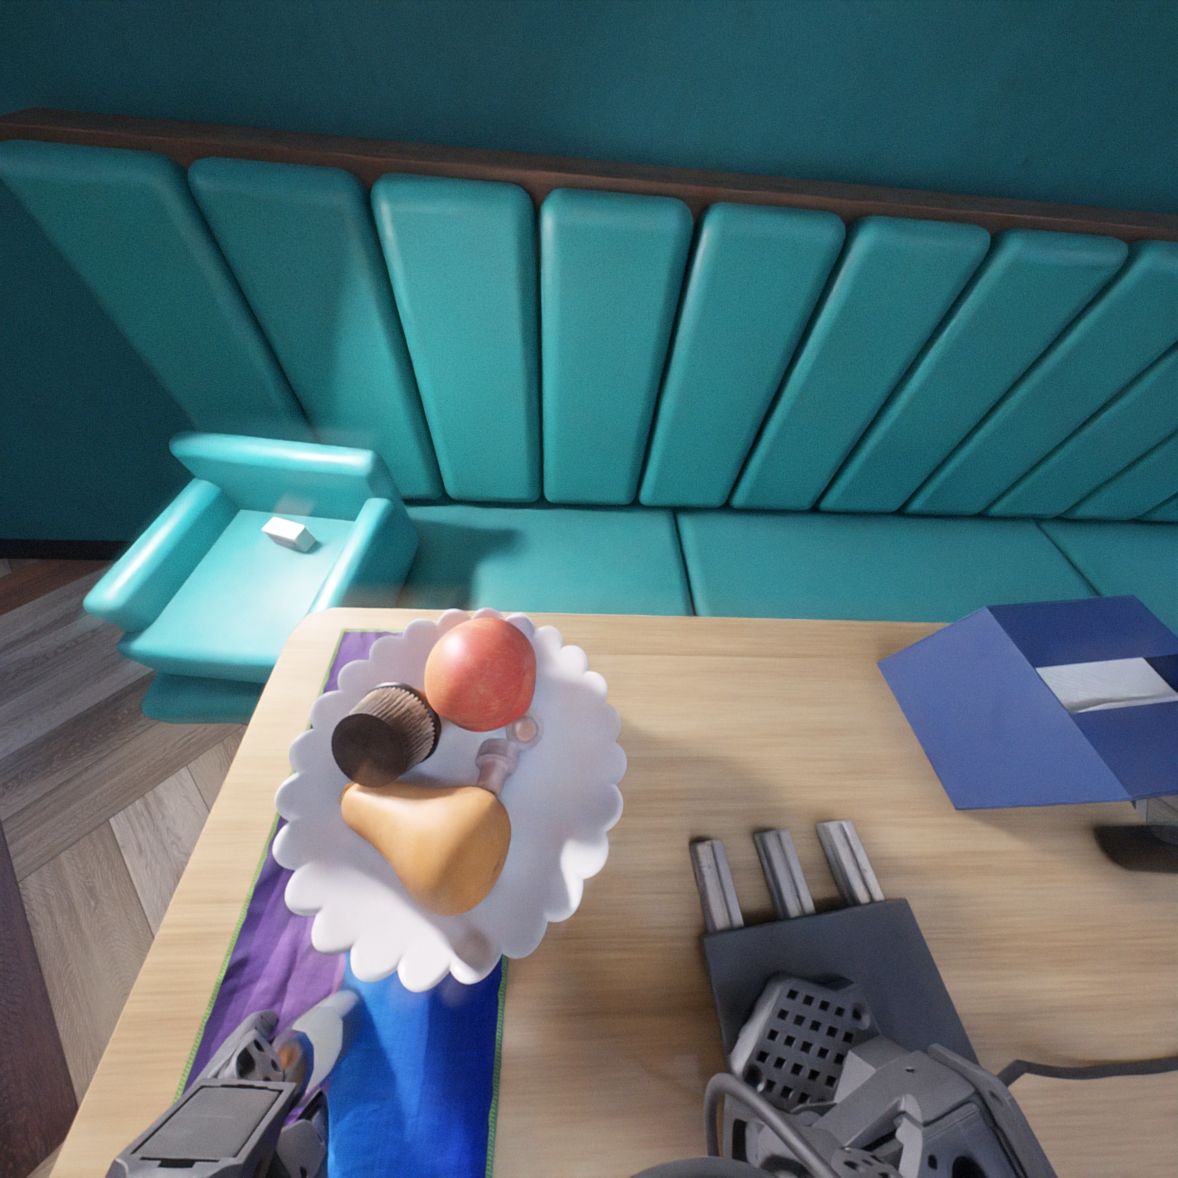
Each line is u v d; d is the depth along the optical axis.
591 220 0.479
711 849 0.285
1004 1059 0.248
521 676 0.278
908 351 0.611
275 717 0.329
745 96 0.486
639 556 0.812
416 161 0.463
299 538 0.609
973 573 0.850
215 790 0.920
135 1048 0.226
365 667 0.308
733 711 0.358
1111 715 0.254
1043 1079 0.245
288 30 0.438
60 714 0.985
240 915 0.260
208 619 0.558
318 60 0.455
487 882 0.234
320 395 0.634
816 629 0.412
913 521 0.926
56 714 0.984
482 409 0.662
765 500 0.842
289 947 0.253
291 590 0.592
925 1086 0.181
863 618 0.766
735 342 0.592
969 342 0.603
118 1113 0.214
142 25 0.433
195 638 0.542
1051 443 0.752
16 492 0.991
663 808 0.312
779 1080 0.209
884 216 0.507
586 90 0.479
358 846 0.267
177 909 0.260
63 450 0.891
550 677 0.336
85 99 0.474
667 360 0.628
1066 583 0.853
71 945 0.765
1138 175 0.556
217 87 0.470
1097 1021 0.261
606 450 0.732
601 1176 0.213
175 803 0.901
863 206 0.507
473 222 0.476
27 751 0.936
